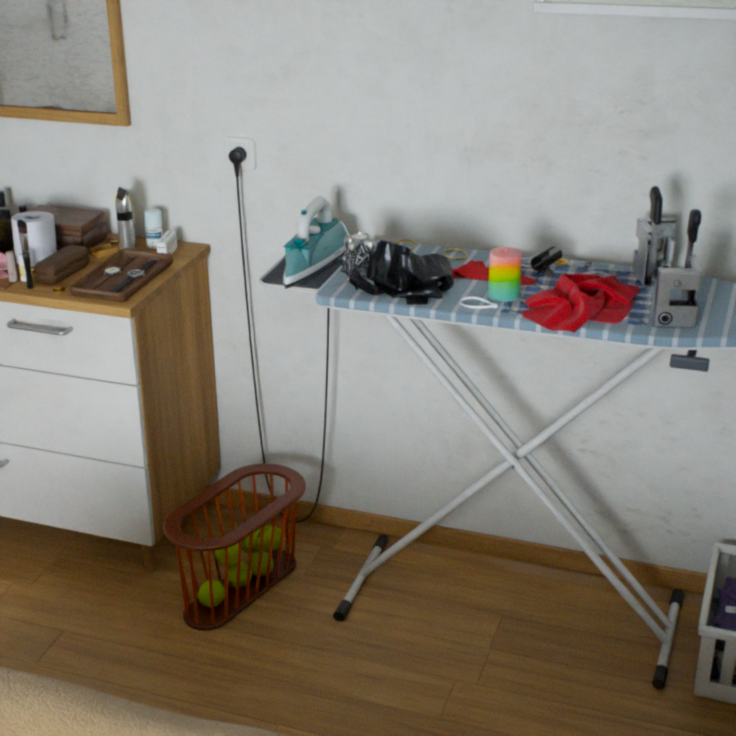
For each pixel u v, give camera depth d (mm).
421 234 3106
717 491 3120
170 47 3131
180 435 3364
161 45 3137
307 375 3412
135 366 3069
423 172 3032
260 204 3233
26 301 3077
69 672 3066
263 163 3178
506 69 2850
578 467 3233
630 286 2780
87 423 3201
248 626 3199
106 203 3404
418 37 2891
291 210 3208
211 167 3238
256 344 3428
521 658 3052
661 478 3160
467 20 2834
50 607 3298
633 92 2770
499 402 3233
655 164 2822
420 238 3112
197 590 3273
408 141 3011
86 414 3189
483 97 2898
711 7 2625
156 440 3233
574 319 2610
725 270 2870
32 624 3238
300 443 3521
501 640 3114
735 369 2965
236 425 3575
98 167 3363
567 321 2622
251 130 3150
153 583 3376
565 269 2885
